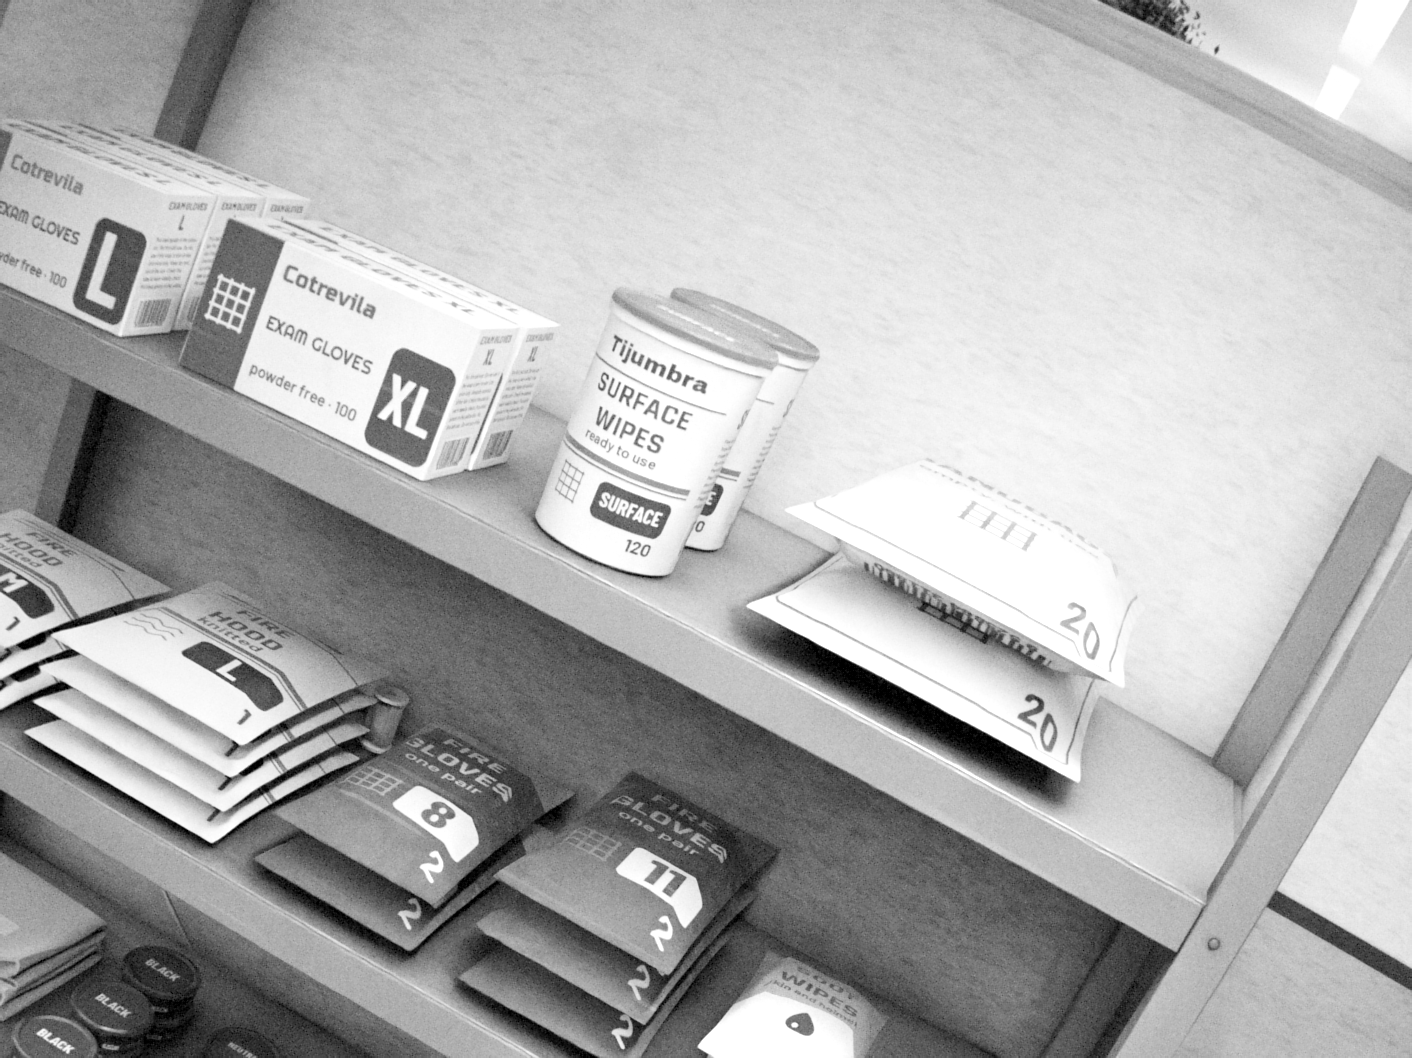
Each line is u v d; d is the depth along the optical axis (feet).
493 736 5.469
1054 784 3.877
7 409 5.551
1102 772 4.139
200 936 6.073
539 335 4.005
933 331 4.653
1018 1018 5.305
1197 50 4.403
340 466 3.822
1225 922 3.617
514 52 4.665
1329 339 4.348
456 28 4.679
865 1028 4.478
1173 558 4.691
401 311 3.707
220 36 4.697
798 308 4.733
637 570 3.866
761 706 3.749
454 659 5.413
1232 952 3.635
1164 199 4.339
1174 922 3.656
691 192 4.690
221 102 4.952
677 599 3.859
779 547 4.679
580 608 3.785
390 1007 4.295
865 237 4.607
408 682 5.486
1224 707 4.797
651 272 4.808
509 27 4.639
